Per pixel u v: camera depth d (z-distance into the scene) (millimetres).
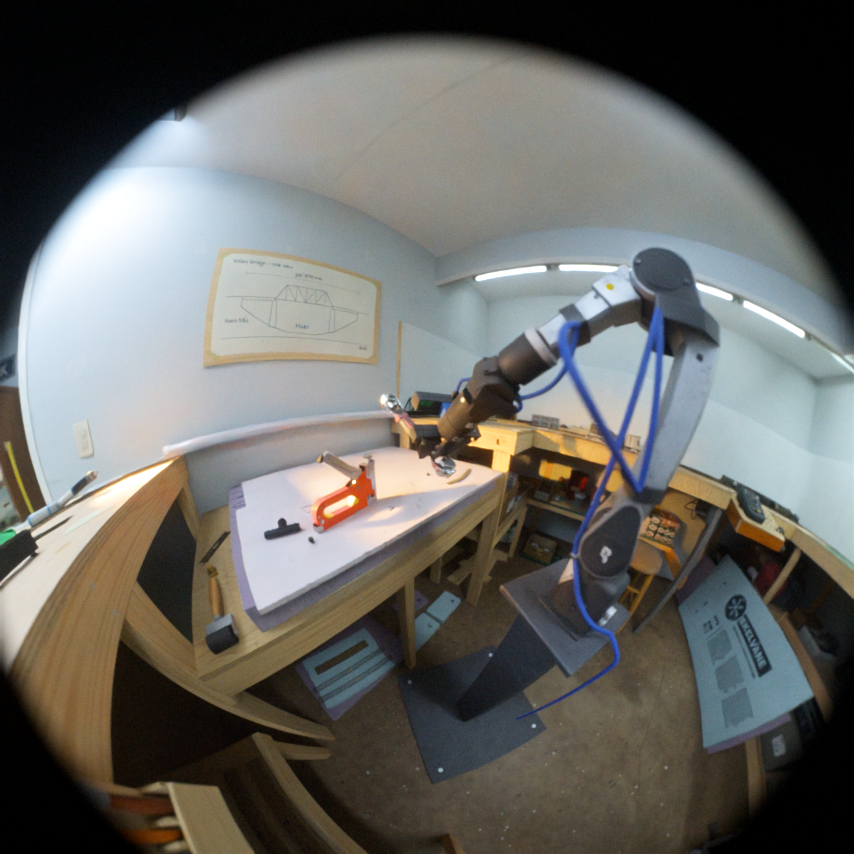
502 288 1190
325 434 855
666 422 103
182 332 242
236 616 227
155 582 317
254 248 254
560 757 302
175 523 402
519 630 283
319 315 606
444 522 572
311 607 289
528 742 409
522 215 384
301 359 641
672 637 595
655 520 838
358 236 497
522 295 1232
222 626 187
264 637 214
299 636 256
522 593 266
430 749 424
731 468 510
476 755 389
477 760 368
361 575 370
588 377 1209
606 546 159
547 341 171
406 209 429
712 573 550
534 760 325
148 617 78
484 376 238
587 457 813
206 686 112
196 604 210
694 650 400
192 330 268
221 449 514
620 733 282
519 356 197
